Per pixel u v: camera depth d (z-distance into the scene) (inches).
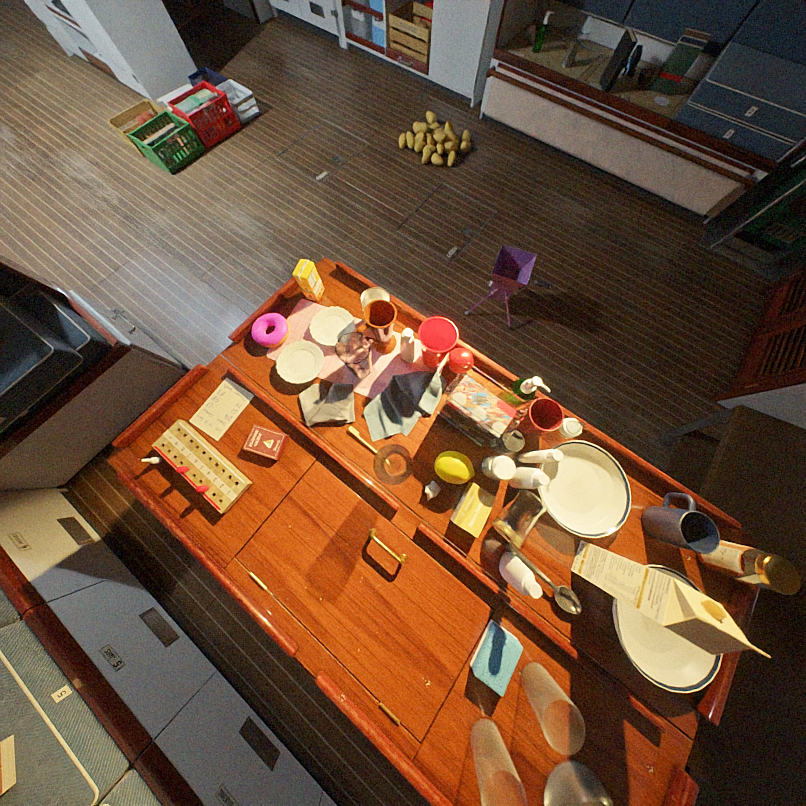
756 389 50.43
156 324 61.93
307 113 85.19
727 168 62.01
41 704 28.33
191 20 95.79
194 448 24.22
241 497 23.88
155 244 68.94
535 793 18.35
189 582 46.66
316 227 71.05
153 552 48.00
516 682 20.13
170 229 70.48
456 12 71.67
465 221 72.12
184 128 73.03
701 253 69.36
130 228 70.48
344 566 22.33
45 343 36.31
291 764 37.47
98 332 45.40
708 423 43.97
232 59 93.75
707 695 19.53
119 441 24.17
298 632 20.96
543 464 24.15
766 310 60.27
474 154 80.02
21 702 28.02
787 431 37.14
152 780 28.37
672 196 69.72
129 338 47.55
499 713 19.59
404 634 20.97
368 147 80.60
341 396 26.42
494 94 76.00
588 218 72.70
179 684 36.68
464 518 22.07
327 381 27.25
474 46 74.65
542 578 21.49
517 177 77.23
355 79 90.78
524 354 60.31
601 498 23.92
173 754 30.84
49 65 91.91
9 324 36.90
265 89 88.76
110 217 71.57
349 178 76.61
